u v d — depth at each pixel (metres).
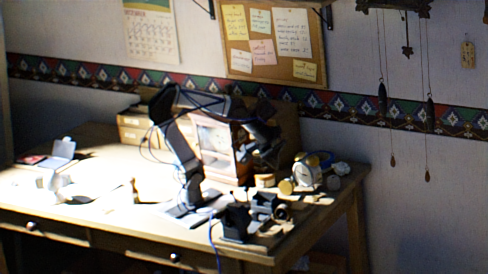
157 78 3.200
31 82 3.482
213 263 2.481
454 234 2.898
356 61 2.822
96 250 3.180
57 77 3.412
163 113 2.488
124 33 3.181
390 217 2.982
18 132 3.618
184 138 2.570
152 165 2.973
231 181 2.779
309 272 2.903
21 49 3.440
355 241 2.976
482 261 2.889
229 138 2.727
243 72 3.014
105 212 2.638
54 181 2.680
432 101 2.656
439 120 2.771
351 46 2.810
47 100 3.480
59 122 3.495
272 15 2.882
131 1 3.116
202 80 3.115
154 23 3.105
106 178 2.841
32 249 3.800
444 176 2.836
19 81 3.509
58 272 3.608
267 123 3.032
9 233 3.427
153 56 3.157
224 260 2.458
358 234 2.961
